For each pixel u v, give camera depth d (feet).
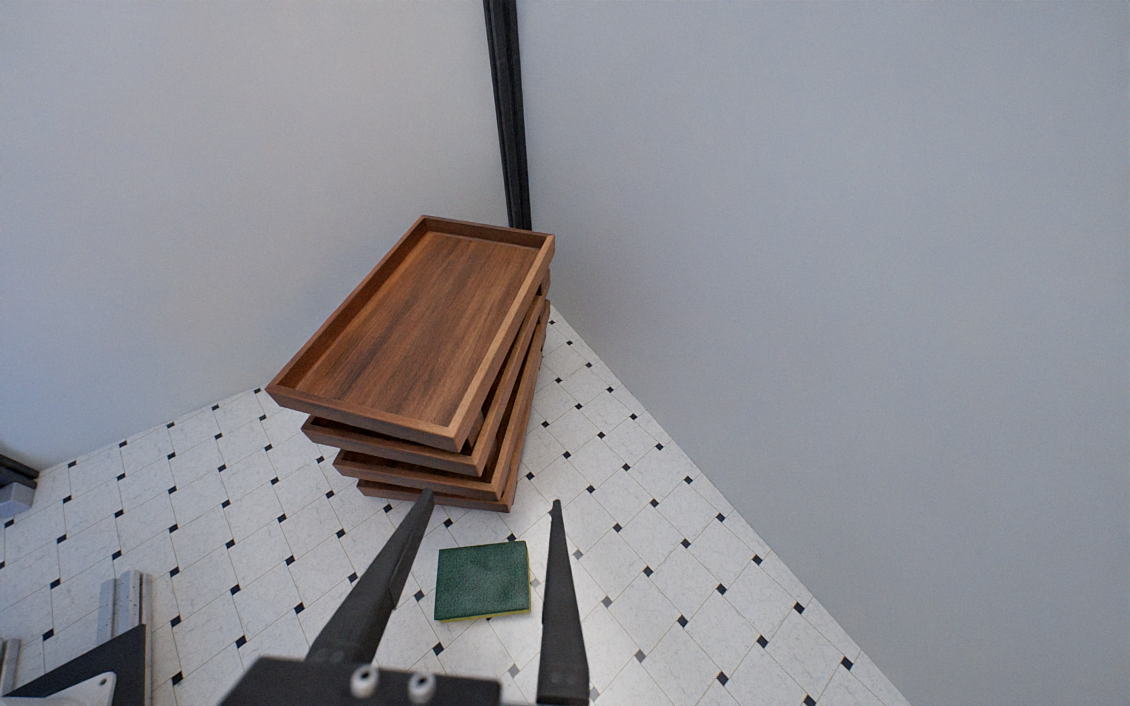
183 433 2.020
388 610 0.727
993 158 0.680
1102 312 0.648
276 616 1.526
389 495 1.664
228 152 1.520
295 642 1.475
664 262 1.496
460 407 1.182
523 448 1.956
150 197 1.487
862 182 0.855
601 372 2.243
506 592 1.478
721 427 1.612
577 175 1.743
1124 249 0.604
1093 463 0.730
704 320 1.441
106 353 1.732
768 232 1.088
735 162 1.086
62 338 1.619
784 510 1.496
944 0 0.654
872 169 0.831
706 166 1.169
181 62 1.317
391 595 0.729
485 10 1.637
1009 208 0.688
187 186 1.521
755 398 1.385
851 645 1.459
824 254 0.985
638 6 1.142
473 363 1.377
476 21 1.662
